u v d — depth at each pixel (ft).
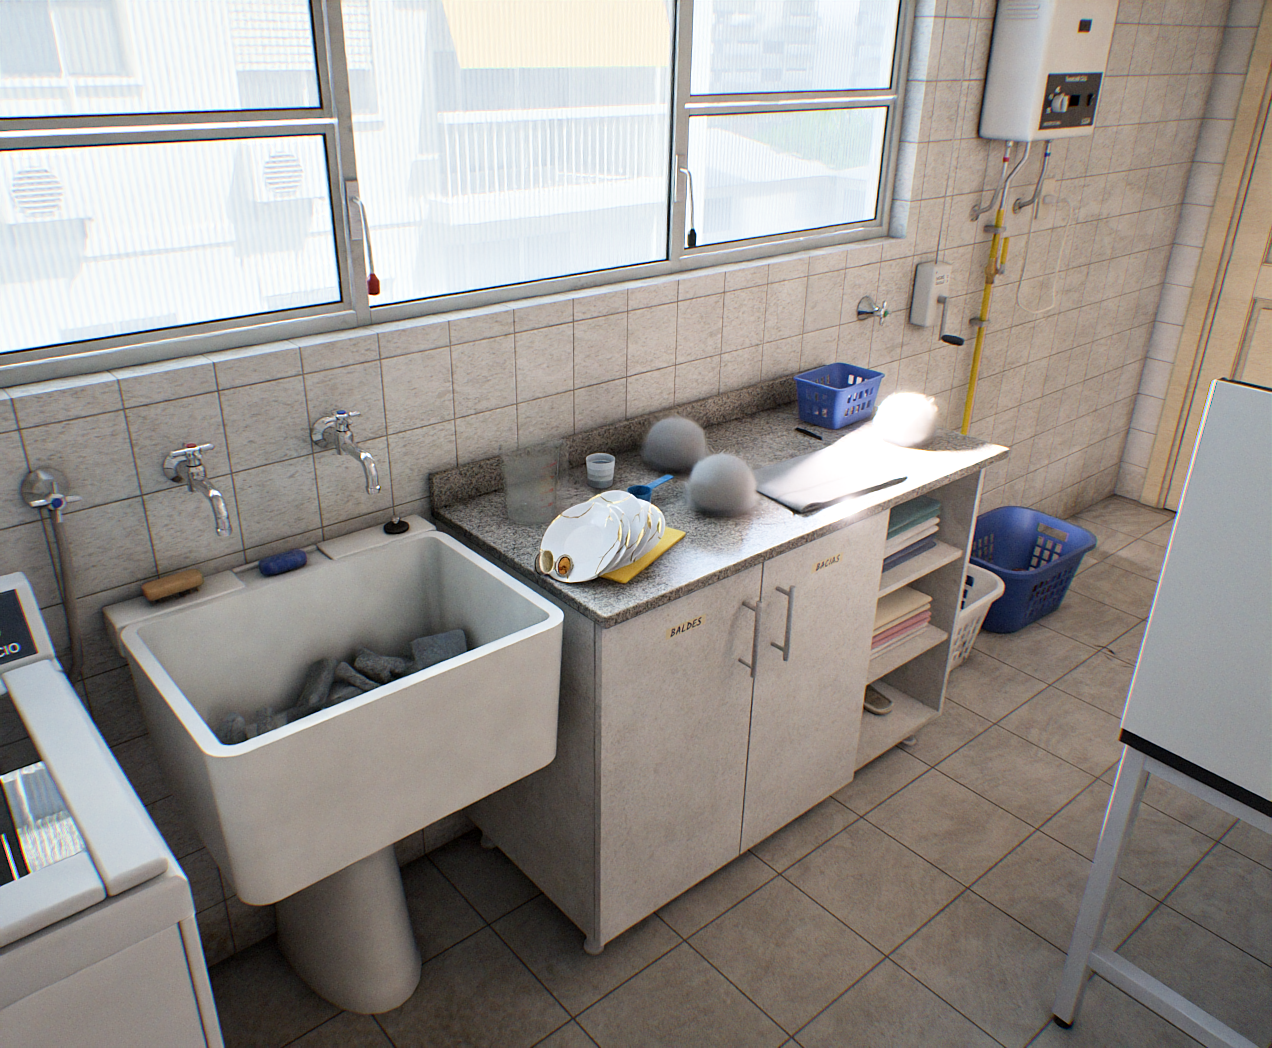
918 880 7.658
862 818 8.261
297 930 6.700
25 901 3.385
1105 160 11.014
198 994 3.818
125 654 5.472
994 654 10.491
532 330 6.838
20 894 3.412
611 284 7.368
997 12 8.873
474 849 7.897
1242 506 4.793
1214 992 6.784
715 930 7.208
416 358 6.335
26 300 5.070
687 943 7.102
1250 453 4.705
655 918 7.300
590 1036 6.433
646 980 6.819
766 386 8.495
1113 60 10.438
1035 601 11.467
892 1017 6.583
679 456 7.223
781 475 7.256
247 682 5.930
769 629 6.689
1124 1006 6.678
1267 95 11.618
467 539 6.491
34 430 5.069
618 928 6.719
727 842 7.248
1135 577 12.036
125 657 5.487
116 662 5.742
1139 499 14.011
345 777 4.911
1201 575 5.026
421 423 6.518
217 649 5.747
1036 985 6.818
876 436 8.043
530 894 7.490
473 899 7.441
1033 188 10.270
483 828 7.589
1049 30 8.590
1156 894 7.559
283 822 4.767
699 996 6.710
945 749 9.077
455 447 6.751
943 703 9.706
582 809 6.331
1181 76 11.483
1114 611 11.311
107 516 5.440
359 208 5.954
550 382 7.087
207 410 5.597
